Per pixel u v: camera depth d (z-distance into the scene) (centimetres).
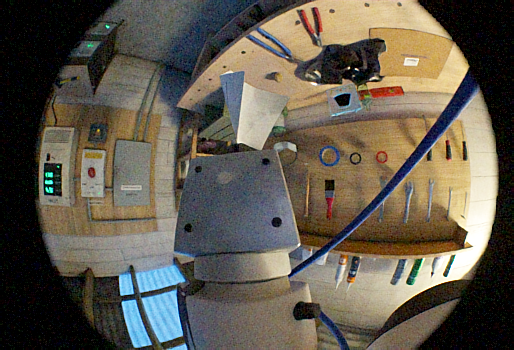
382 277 46.5
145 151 93.6
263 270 6.1
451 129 23.3
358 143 62.0
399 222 45.7
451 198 24.8
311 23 23.9
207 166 10.5
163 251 108.9
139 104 90.6
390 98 48.9
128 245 79.3
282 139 92.3
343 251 52.2
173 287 82.7
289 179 88.3
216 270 5.8
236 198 8.7
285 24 25.8
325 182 68.0
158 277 91.0
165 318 46.3
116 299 33.1
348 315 51.9
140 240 91.2
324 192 73.8
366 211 7.4
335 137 70.1
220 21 64.9
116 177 69.9
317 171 76.9
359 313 47.5
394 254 36.8
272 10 46.3
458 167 21.8
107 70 47.0
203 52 73.0
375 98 54.9
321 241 66.6
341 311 56.2
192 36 75.1
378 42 20.9
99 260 47.0
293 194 86.1
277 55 41.4
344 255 55.6
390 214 49.6
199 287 5.4
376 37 20.2
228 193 8.9
